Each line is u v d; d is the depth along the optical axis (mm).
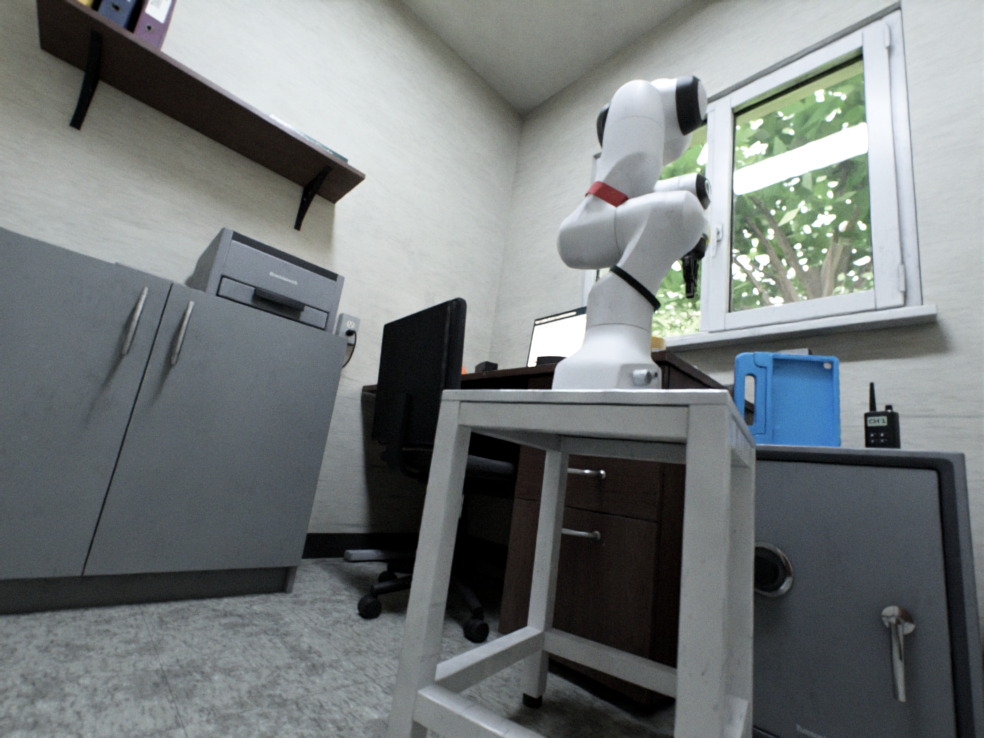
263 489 1249
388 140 2117
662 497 917
